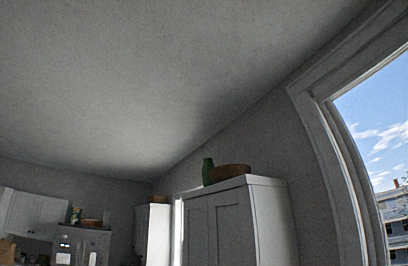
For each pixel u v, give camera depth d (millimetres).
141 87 928
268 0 431
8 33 516
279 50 621
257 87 863
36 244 2080
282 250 493
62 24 543
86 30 587
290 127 711
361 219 354
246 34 582
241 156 1037
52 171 2719
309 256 471
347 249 336
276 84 820
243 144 1040
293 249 517
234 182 628
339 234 378
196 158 1668
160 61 756
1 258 1415
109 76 847
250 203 535
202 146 1594
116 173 2840
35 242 2086
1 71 719
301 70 663
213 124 1265
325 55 511
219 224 679
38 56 677
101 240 1963
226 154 1201
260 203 548
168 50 696
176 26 585
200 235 798
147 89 943
